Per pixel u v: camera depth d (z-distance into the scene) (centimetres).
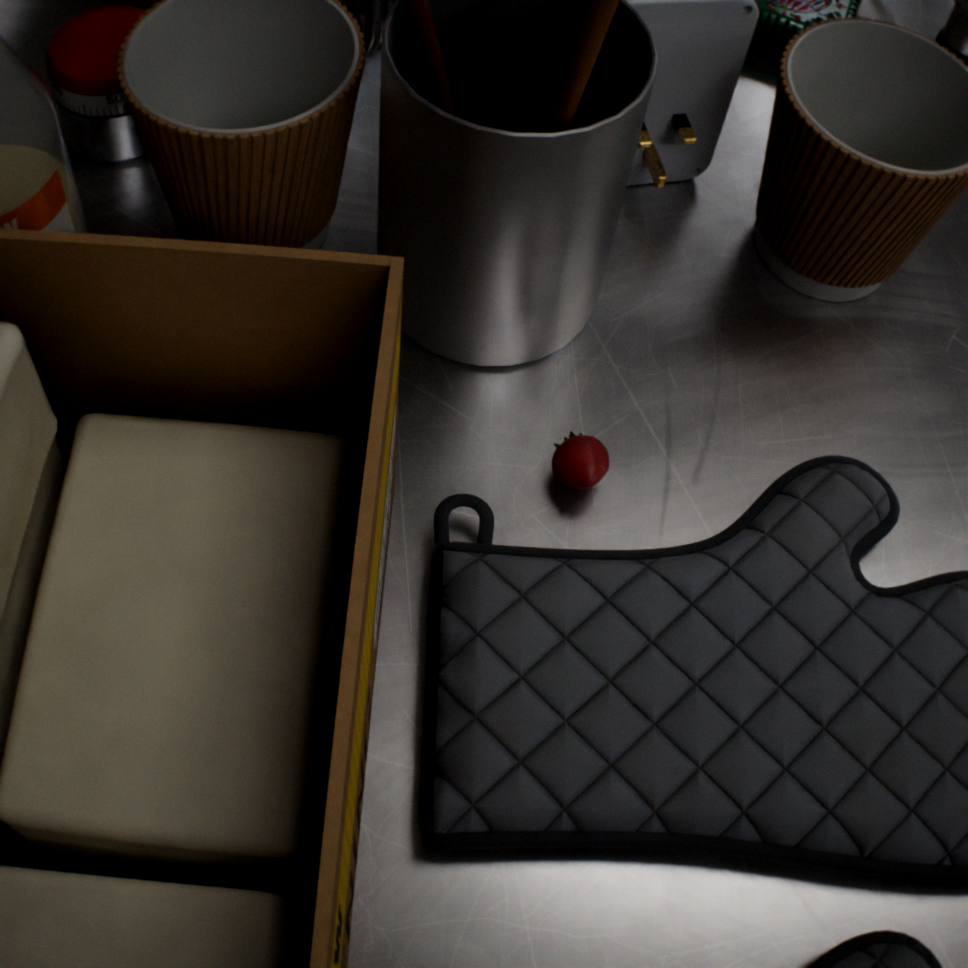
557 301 51.8
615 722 44.9
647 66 45.7
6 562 39.5
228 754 38.7
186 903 36.3
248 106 56.8
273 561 42.1
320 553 42.4
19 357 38.4
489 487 52.4
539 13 49.3
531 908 44.0
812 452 54.6
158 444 44.0
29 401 40.1
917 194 49.6
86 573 41.3
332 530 43.0
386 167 48.2
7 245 38.1
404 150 45.6
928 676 46.7
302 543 42.6
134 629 40.5
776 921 44.3
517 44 51.0
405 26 46.9
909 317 58.9
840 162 49.4
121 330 42.2
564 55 39.3
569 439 51.5
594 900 44.3
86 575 41.3
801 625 47.4
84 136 57.8
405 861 44.5
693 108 57.0
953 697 46.4
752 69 66.7
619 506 52.4
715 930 44.0
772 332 57.6
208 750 38.7
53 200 46.7
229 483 43.4
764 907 44.6
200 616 40.9
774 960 43.6
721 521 52.5
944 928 44.5
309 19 52.0
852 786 44.3
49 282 39.8
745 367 56.5
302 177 50.5
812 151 50.4
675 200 61.2
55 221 47.6
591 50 38.3
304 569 42.1
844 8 66.5
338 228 58.6
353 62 48.8
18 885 36.0
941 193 50.1
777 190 54.8
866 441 55.1
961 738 45.5
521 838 43.5
